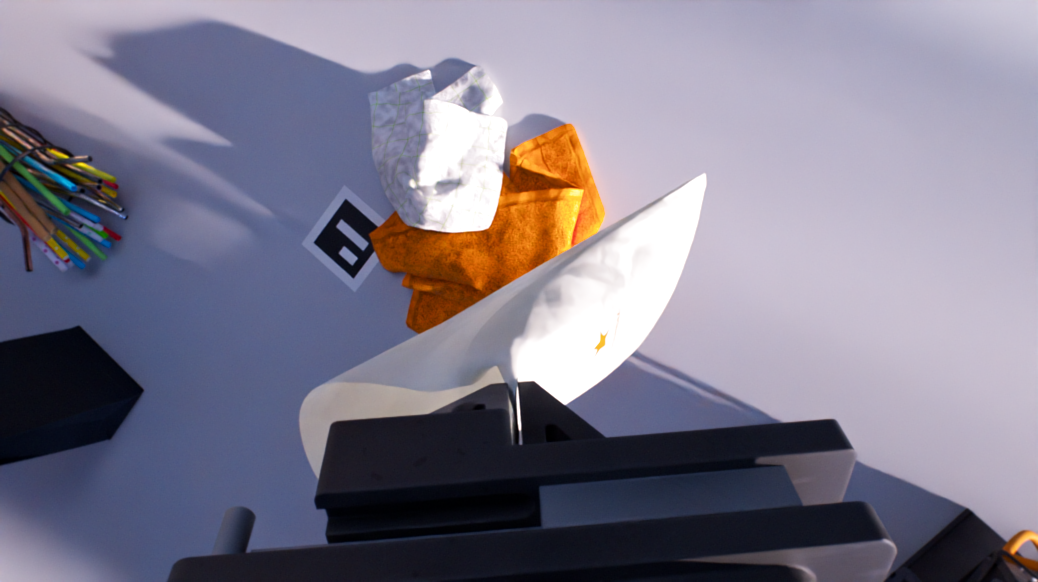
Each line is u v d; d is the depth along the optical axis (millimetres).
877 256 572
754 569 100
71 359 702
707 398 608
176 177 709
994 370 557
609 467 112
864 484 583
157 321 723
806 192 581
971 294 558
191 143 703
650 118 605
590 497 110
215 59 693
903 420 574
